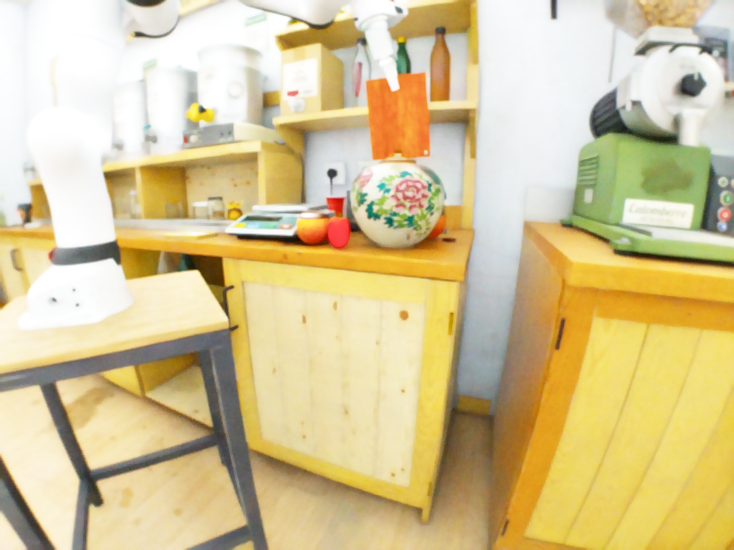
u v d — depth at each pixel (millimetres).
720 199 507
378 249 753
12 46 2040
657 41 491
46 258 1378
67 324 513
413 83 725
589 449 541
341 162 1298
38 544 425
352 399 811
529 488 603
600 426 524
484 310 1217
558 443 558
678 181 548
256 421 975
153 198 1467
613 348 489
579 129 943
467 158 1066
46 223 1591
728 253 409
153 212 1477
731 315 393
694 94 431
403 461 799
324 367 820
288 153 1230
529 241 918
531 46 933
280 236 848
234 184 1508
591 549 582
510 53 964
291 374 872
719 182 500
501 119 1033
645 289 426
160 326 527
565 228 884
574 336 507
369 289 709
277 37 1042
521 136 1022
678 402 458
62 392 1364
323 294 767
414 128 769
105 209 558
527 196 1050
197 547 642
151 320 550
